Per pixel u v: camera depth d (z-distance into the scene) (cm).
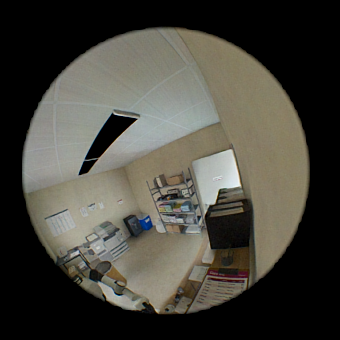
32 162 53.6
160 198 290.1
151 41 22.4
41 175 92.3
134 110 83.0
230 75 14.5
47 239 115.7
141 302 32.0
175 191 280.6
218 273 30.3
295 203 6.2
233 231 47.6
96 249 177.8
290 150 6.6
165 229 301.8
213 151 220.3
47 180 126.1
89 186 280.3
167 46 26.9
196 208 249.3
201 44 13.8
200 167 209.5
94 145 106.4
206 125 203.2
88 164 165.2
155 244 264.2
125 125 95.8
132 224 329.0
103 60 24.3
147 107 85.7
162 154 298.2
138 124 114.6
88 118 62.7
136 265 183.7
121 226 331.3
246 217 42.6
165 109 99.8
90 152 119.7
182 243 237.5
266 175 18.2
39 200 132.7
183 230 282.0
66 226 179.3
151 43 23.6
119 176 386.4
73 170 165.8
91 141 101.6
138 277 142.9
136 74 42.7
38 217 116.6
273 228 13.2
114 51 22.1
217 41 7.5
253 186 38.1
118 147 166.8
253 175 34.6
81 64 19.9
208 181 207.4
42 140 44.7
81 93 36.6
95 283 39.5
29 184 83.3
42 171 85.3
